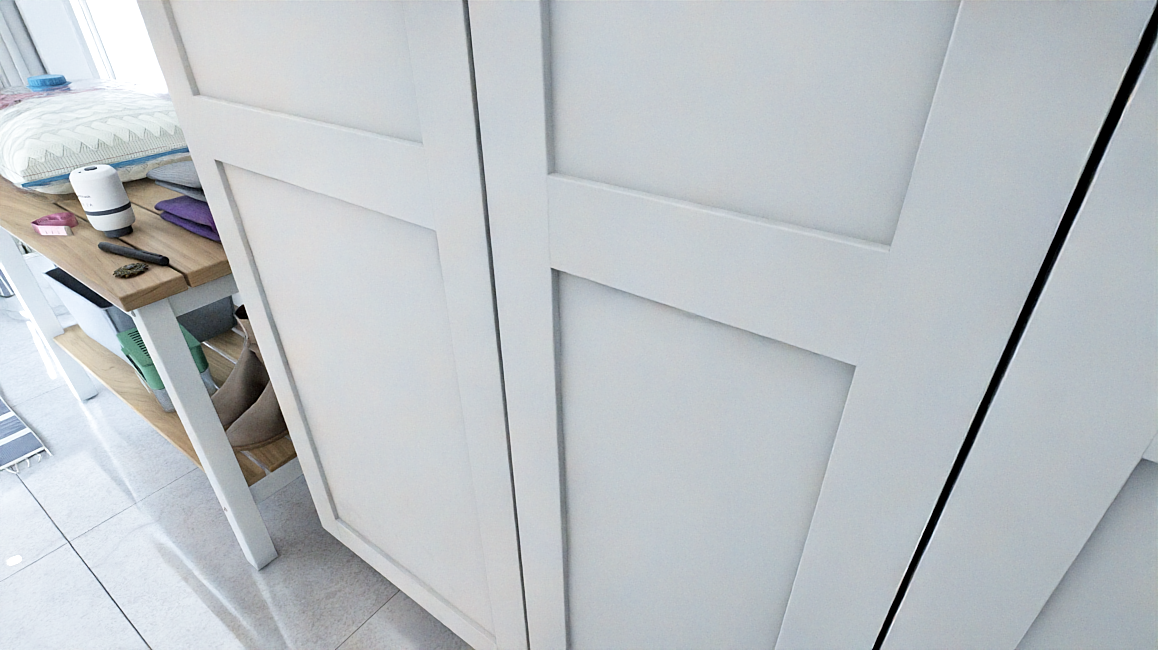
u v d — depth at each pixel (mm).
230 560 1114
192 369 881
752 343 371
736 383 392
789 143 305
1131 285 242
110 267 823
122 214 900
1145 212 230
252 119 598
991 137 248
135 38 1335
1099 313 252
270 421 1102
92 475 1303
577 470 542
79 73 2138
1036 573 318
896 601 537
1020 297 267
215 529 1175
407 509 821
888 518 358
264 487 1057
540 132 388
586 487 545
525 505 609
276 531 1170
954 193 265
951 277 280
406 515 833
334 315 696
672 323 402
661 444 460
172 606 1035
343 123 524
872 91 273
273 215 678
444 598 886
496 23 371
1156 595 295
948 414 309
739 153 323
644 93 341
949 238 273
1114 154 228
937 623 370
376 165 509
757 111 308
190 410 897
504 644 804
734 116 316
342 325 695
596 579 605
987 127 247
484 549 712
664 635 575
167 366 851
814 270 319
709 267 357
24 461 1342
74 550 1136
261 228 711
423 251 536
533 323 476
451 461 681
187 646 974
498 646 820
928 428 319
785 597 452
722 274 353
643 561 542
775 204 324
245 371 1166
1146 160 223
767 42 291
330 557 1118
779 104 300
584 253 411
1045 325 266
